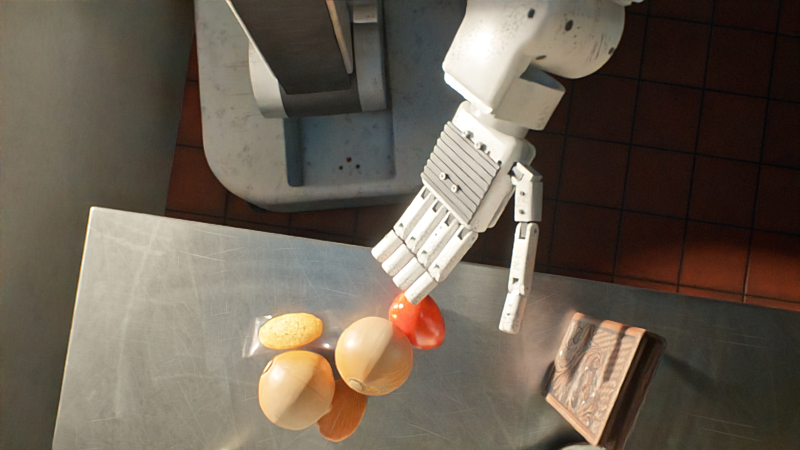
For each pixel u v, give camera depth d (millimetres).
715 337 629
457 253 525
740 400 627
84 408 630
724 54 1497
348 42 809
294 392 557
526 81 442
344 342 576
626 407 445
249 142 1114
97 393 630
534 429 627
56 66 996
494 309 631
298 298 632
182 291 633
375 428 627
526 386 628
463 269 633
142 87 1291
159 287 634
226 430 628
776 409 626
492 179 486
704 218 1484
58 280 1087
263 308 632
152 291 633
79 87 1067
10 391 997
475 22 443
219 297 633
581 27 426
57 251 1072
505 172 486
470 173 504
